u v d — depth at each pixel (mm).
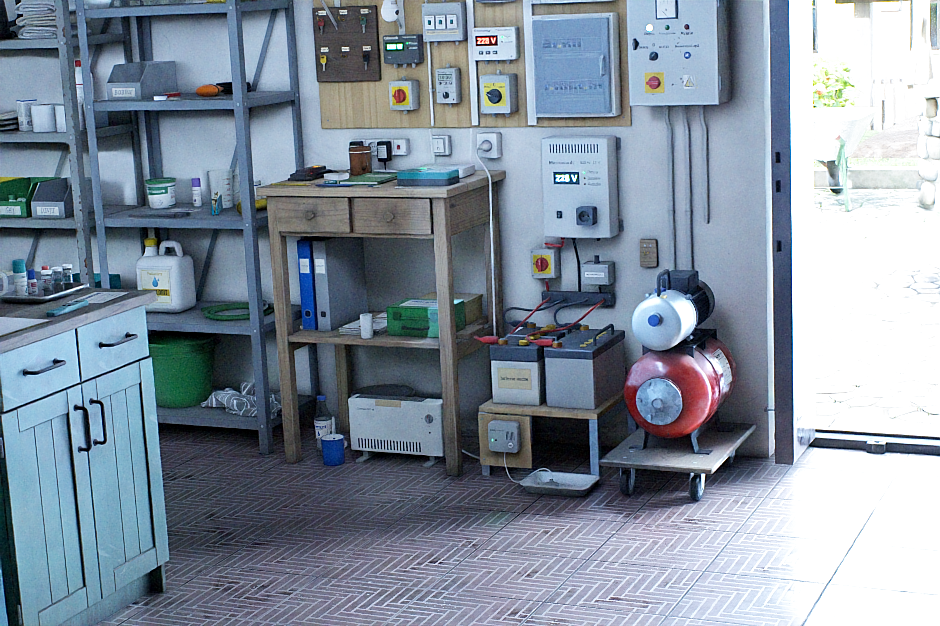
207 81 6383
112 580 4534
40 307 4467
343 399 6343
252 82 6306
